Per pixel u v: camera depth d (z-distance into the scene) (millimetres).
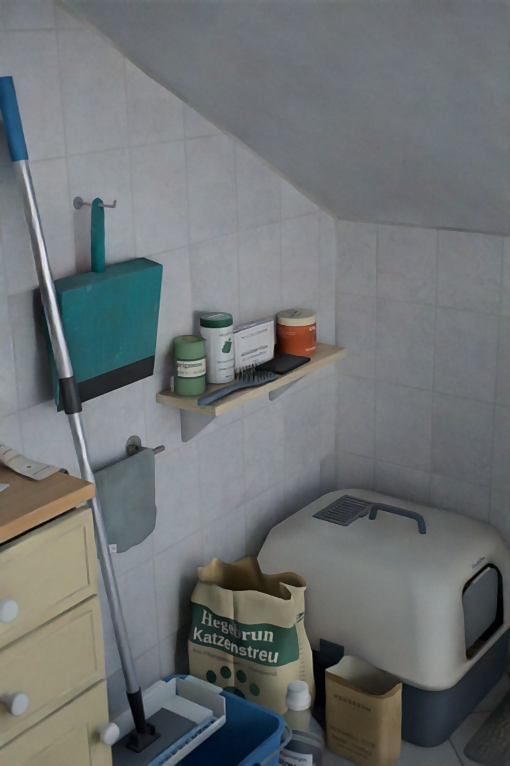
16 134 1633
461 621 2136
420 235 2364
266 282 2303
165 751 1855
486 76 1542
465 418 2422
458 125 1748
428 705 2141
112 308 1832
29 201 1656
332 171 2164
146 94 1906
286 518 2536
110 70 1825
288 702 1934
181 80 1901
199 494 2241
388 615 2135
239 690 2159
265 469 2426
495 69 1512
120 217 1907
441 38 1466
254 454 2380
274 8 1519
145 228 1965
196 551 2267
